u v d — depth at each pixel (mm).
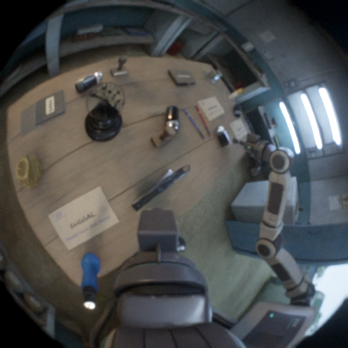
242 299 1780
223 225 1537
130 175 292
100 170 255
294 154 1679
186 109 415
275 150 278
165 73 390
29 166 121
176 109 339
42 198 168
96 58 859
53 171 191
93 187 242
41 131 171
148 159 321
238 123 598
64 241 180
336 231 406
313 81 770
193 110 433
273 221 318
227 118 550
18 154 127
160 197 326
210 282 1323
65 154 211
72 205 207
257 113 1876
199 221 1336
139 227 91
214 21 870
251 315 187
